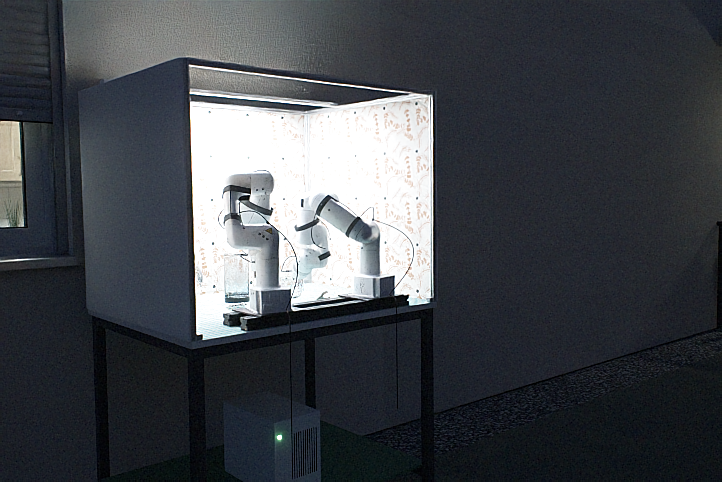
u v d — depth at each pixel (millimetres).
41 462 2694
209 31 3074
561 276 4932
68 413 2751
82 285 2763
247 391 3281
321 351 3558
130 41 2847
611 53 5229
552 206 4825
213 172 2994
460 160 4186
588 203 5118
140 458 2952
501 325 4513
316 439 2576
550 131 4771
